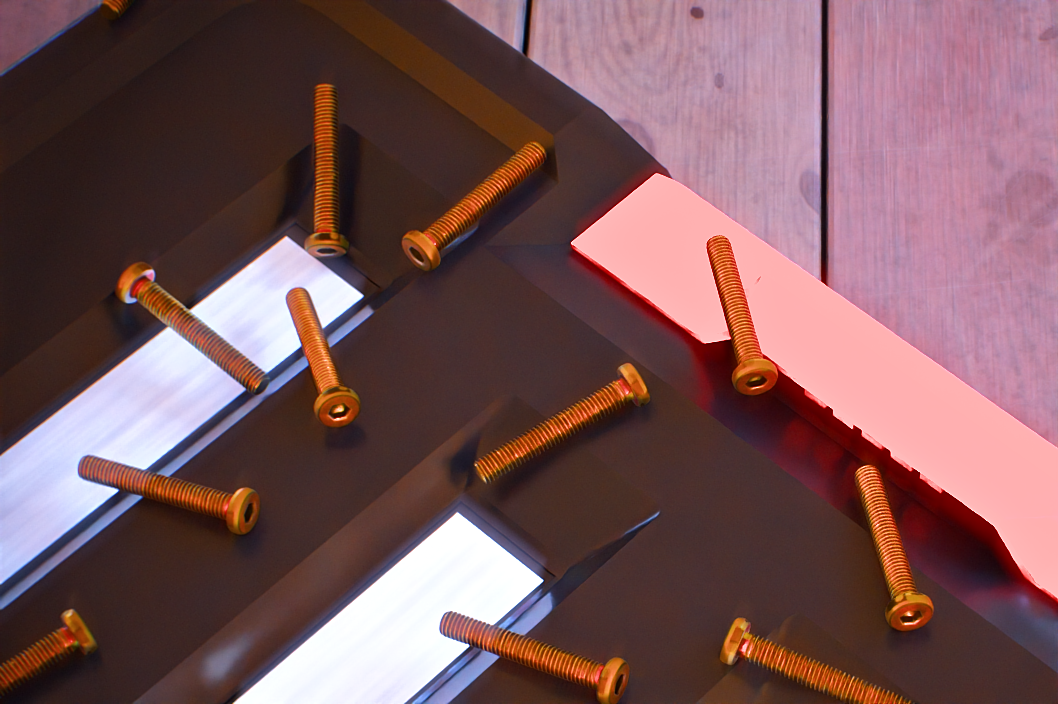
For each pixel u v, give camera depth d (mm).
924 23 1101
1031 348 1012
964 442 626
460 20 686
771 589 602
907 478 628
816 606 600
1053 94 1080
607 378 633
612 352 637
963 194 1052
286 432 624
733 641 583
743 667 592
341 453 621
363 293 657
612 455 621
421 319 642
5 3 1103
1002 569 614
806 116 1073
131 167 667
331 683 598
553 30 1097
